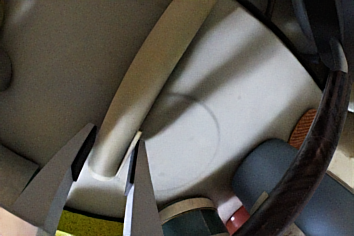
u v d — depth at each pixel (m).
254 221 0.053
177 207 0.121
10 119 0.058
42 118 0.068
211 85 0.094
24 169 0.060
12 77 0.050
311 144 0.055
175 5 0.053
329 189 0.060
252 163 0.122
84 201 0.102
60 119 0.072
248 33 0.086
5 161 0.050
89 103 0.075
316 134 0.055
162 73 0.062
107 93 0.077
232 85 0.099
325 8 0.061
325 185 0.064
